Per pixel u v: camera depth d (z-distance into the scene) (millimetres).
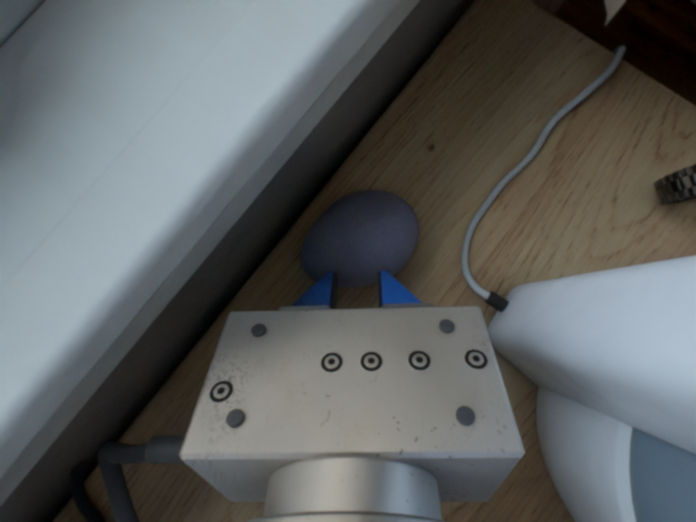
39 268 105
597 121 264
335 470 104
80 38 114
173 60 113
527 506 232
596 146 262
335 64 122
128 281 105
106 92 112
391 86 280
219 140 109
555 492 233
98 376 164
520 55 272
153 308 166
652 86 267
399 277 252
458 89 269
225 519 235
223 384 128
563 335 145
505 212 257
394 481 104
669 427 116
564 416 193
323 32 112
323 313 150
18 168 109
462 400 120
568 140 263
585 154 261
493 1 278
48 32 115
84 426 213
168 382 247
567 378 159
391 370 129
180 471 239
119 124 110
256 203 214
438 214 258
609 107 265
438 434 112
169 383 247
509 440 110
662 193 235
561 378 167
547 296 179
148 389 261
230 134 109
